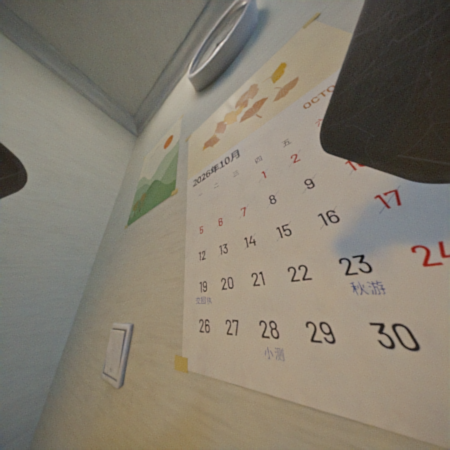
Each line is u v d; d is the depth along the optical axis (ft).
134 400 0.602
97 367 0.874
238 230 0.570
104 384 0.770
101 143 2.383
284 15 0.954
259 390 0.358
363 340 0.286
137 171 2.023
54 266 1.486
